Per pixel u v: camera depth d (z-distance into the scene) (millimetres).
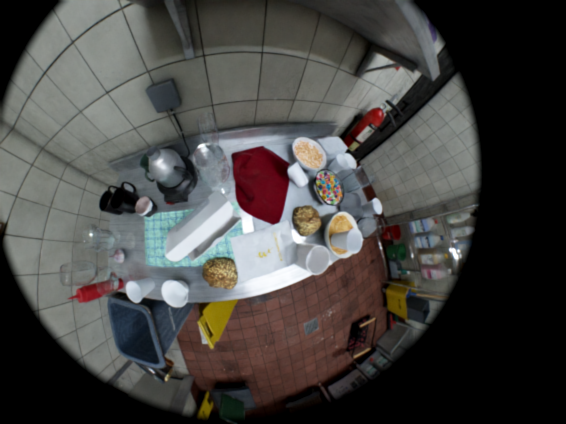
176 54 176
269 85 300
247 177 428
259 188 397
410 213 519
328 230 278
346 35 130
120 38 93
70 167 283
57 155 201
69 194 264
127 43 109
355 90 298
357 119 440
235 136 455
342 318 496
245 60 225
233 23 140
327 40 159
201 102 316
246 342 516
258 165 447
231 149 500
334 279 771
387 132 676
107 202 327
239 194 406
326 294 703
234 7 109
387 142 794
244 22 140
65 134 173
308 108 396
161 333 232
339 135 604
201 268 292
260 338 536
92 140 262
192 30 138
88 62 89
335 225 290
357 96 325
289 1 92
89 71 105
